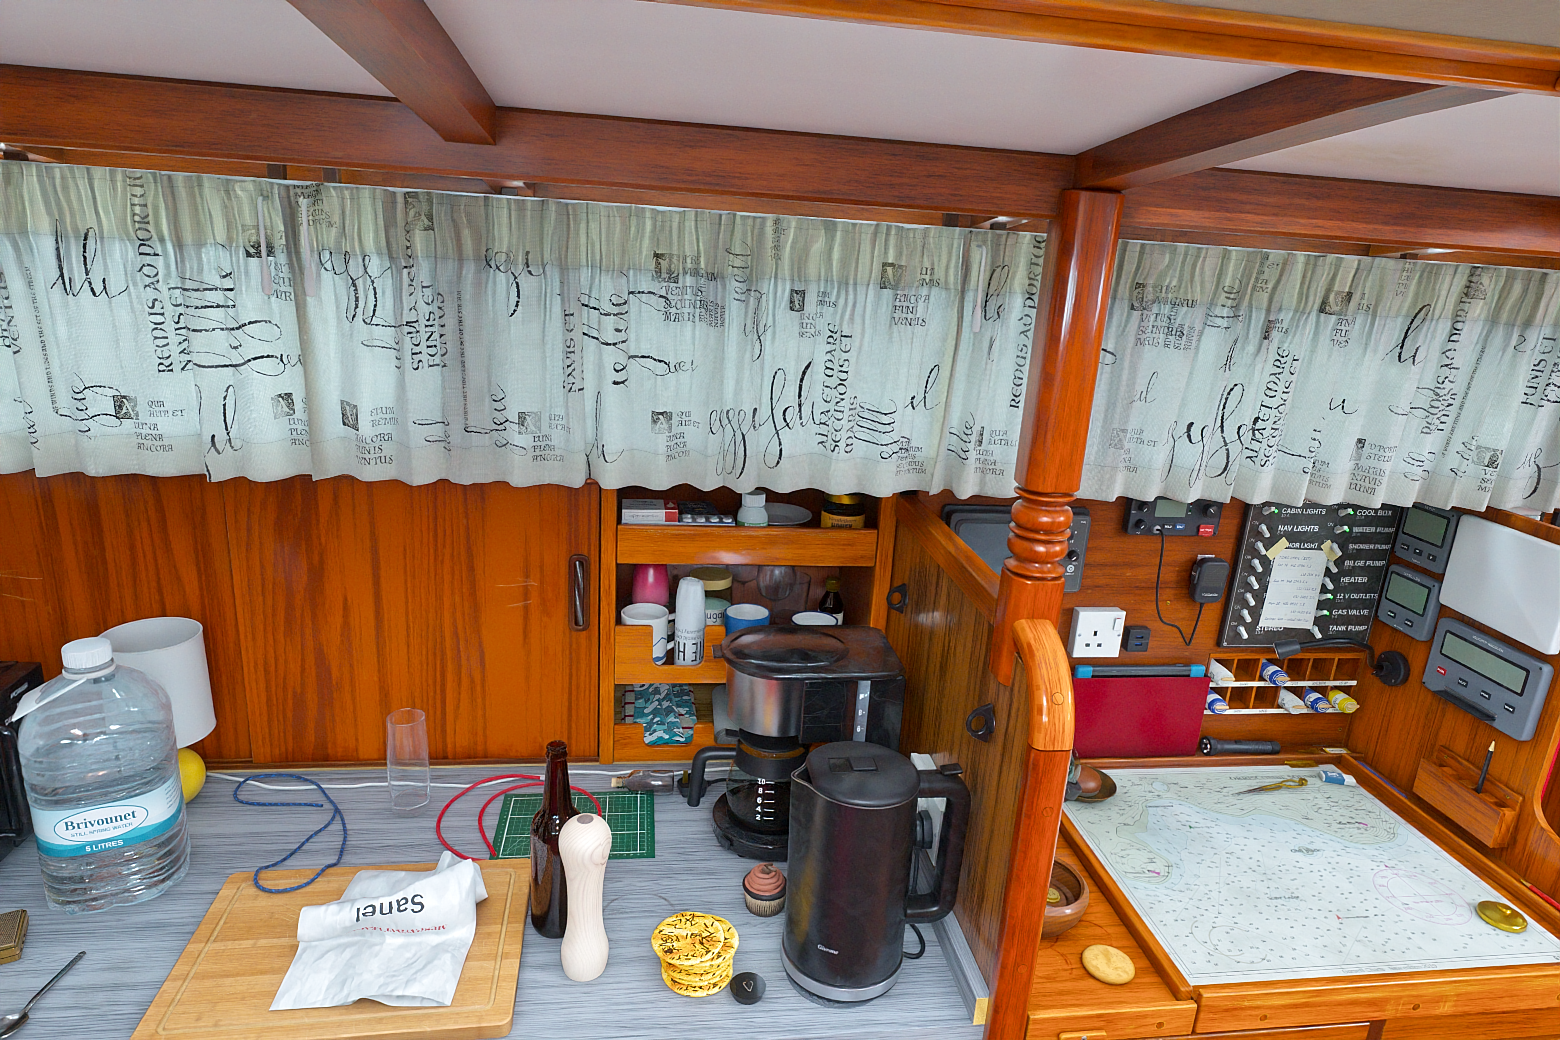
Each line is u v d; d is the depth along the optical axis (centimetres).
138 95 82.5
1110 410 130.9
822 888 112.6
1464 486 144.7
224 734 154.5
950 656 130.4
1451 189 102.9
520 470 121.2
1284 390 132.4
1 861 130.5
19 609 144.1
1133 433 134.1
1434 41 37.9
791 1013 113.7
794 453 126.7
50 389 111.4
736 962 121.1
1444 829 154.3
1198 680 170.9
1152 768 170.6
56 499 140.3
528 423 120.1
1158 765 171.7
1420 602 163.6
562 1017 110.9
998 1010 111.1
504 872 131.7
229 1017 105.3
